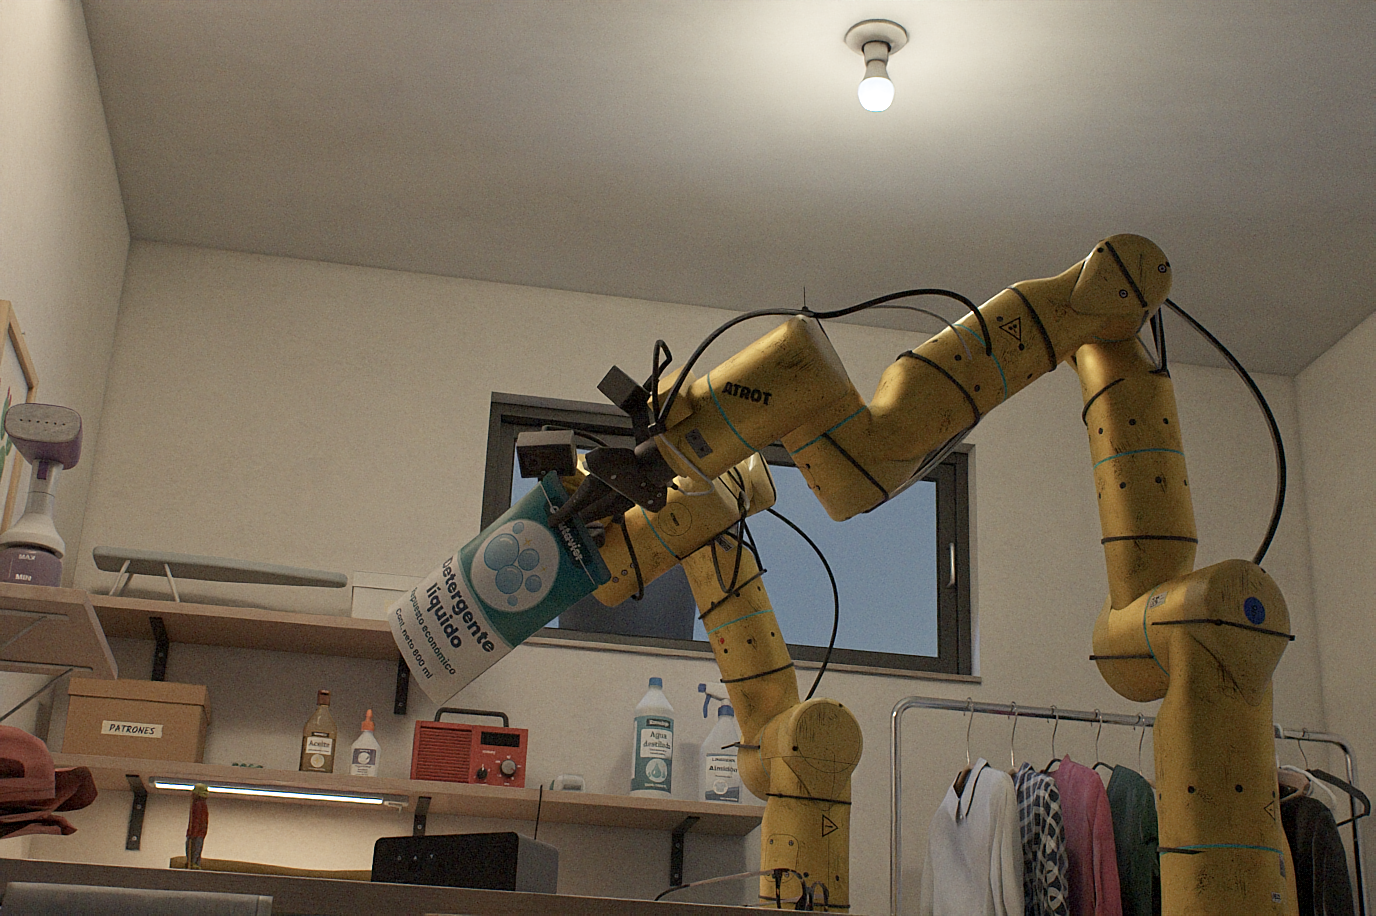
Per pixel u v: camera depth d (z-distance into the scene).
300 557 3.774
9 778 1.750
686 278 4.018
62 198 3.158
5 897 1.398
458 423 3.939
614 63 3.255
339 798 3.458
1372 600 3.925
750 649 2.657
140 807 3.537
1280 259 3.830
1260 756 1.889
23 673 3.244
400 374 3.954
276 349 3.922
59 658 2.860
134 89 3.396
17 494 3.034
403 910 1.502
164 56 3.291
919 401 1.990
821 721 2.558
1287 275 3.895
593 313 4.089
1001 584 4.042
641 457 1.950
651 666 3.830
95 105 3.377
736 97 3.341
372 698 3.700
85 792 1.937
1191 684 1.915
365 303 3.997
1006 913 3.253
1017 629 4.011
